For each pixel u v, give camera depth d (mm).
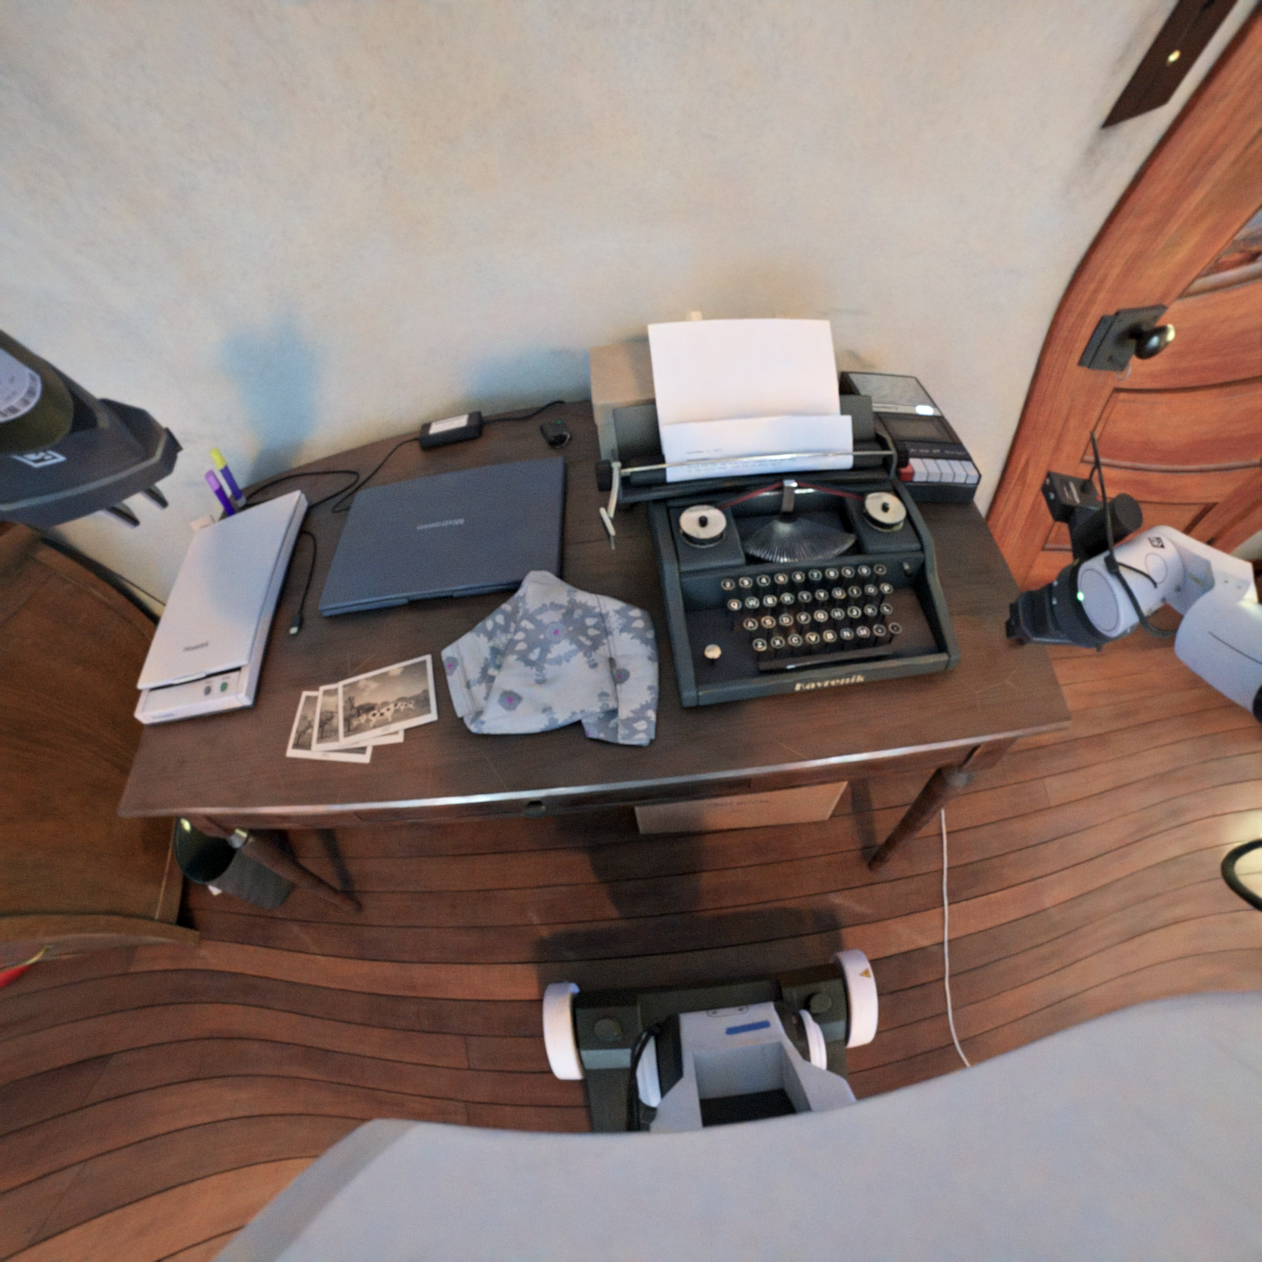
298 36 543
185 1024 1125
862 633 688
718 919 1300
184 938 1175
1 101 596
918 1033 1143
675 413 704
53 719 953
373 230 660
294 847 1378
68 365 762
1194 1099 51
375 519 837
